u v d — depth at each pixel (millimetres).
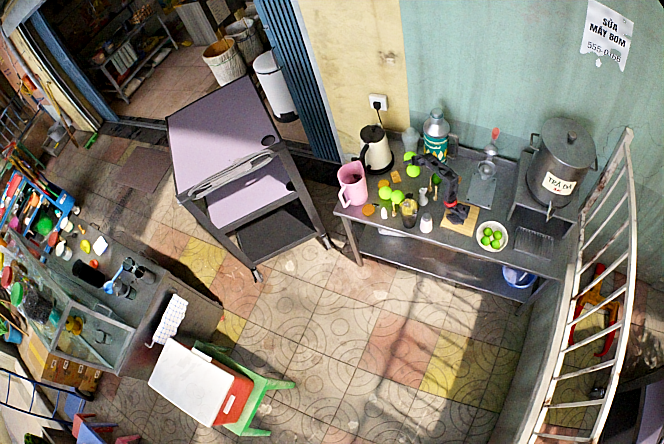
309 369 2134
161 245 2823
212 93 1918
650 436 788
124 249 1807
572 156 1062
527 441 1239
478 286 1931
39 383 1786
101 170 3541
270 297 2413
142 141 3561
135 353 1583
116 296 1675
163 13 4441
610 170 1238
